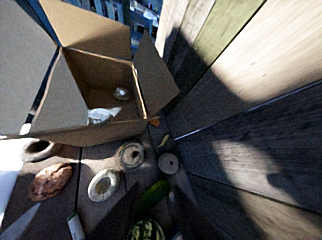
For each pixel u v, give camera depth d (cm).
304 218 11.4
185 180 33.6
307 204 11.1
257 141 14.6
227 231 22.5
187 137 32.5
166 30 35.1
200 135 26.3
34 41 17.3
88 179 24.2
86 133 17.8
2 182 23.6
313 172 10.4
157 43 44.7
